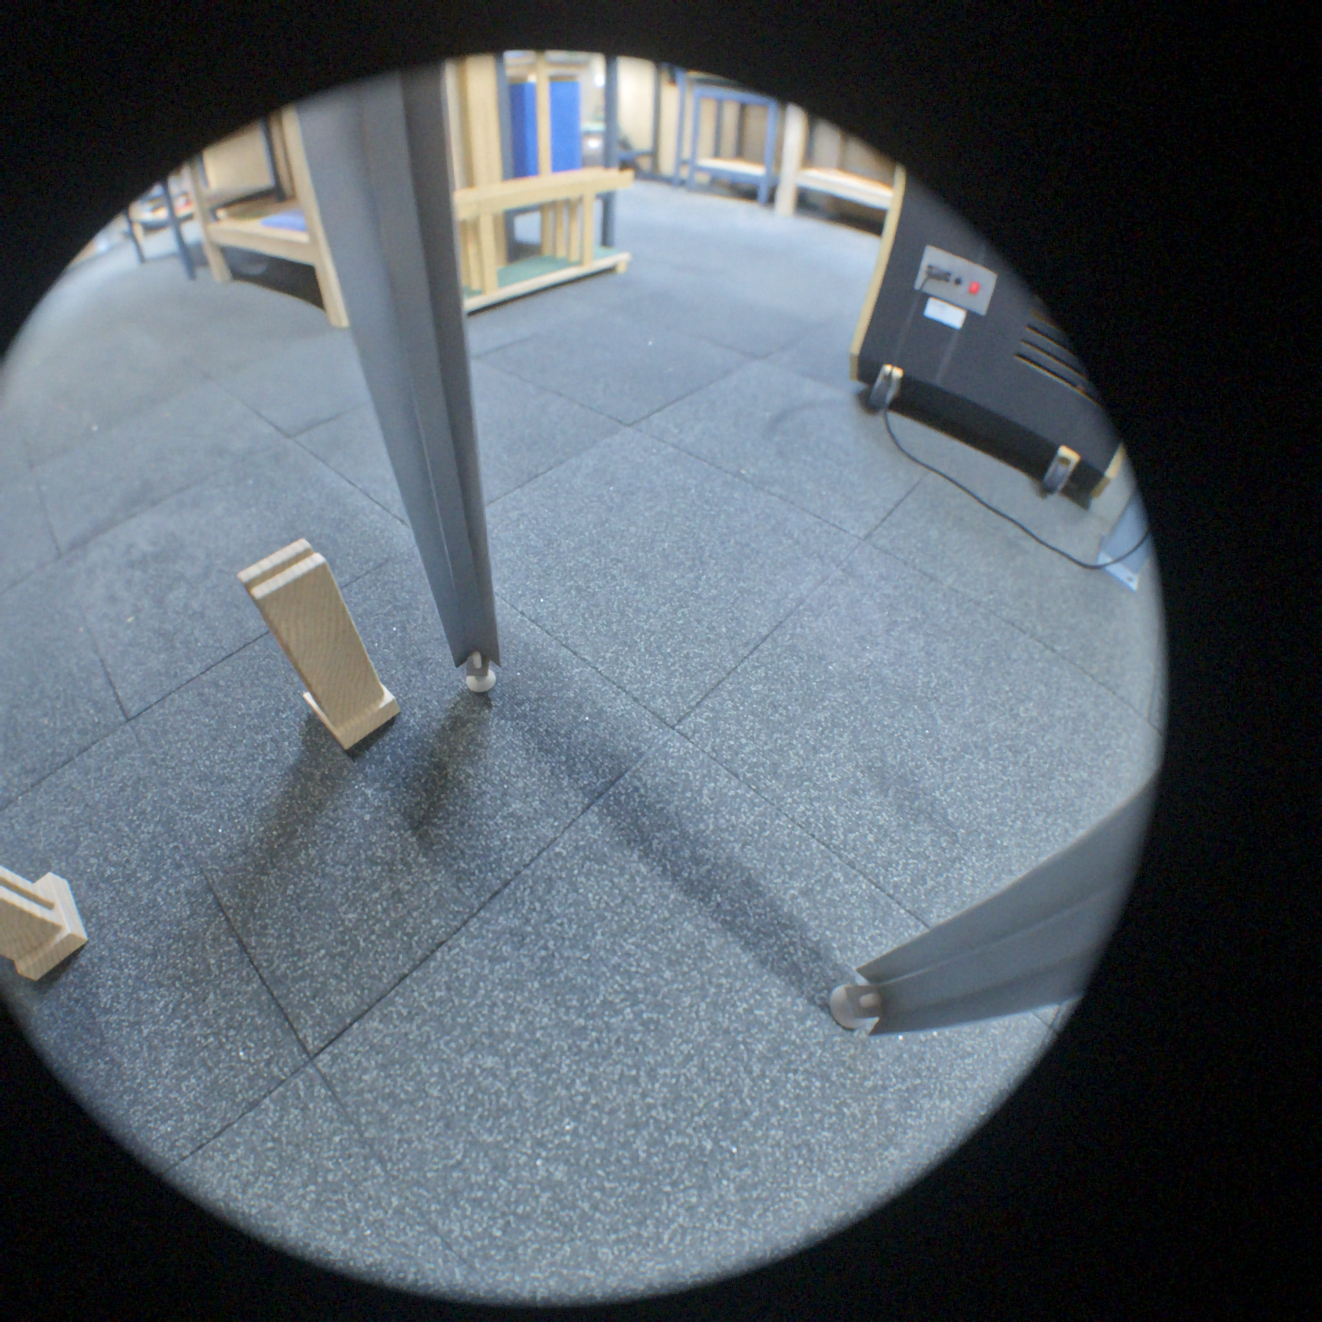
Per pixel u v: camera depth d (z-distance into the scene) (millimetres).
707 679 684
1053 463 888
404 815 588
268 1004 474
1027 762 593
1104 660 680
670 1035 453
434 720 661
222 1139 403
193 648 747
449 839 570
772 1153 392
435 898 533
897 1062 424
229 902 533
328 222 299
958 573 791
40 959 466
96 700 697
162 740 655
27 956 462
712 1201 373
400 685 695
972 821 554
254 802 601
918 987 379
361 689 613
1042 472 973
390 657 724
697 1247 351
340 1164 396
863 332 1006
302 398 1210
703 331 1373
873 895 516
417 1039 457
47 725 673
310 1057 449
